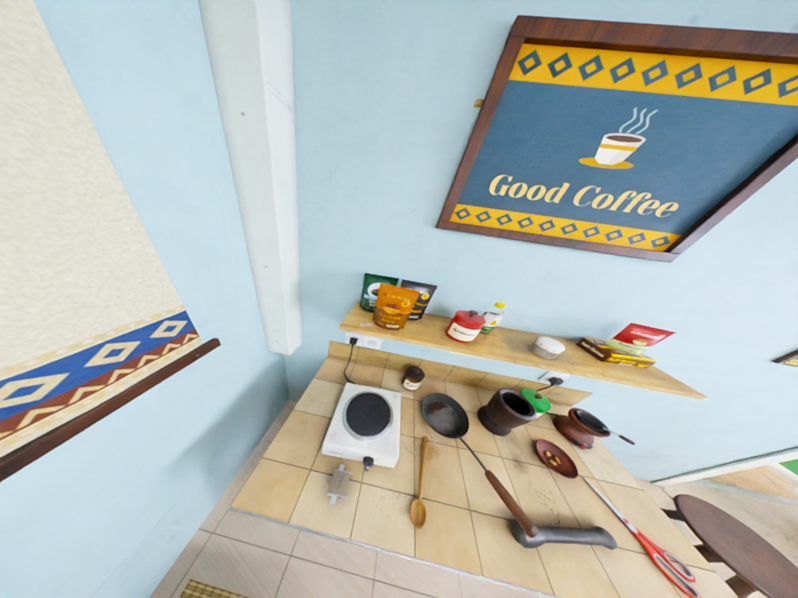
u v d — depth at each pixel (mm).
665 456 935
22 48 194
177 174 346
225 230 467
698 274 486
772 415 694
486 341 558
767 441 769
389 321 525
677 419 782
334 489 460
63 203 242
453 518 457
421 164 452
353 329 525
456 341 535
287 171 469
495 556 412
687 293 514
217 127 385
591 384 751
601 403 801
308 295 730
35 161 217
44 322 252
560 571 405
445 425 672
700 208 412
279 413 1152
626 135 371
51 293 252
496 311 638
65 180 239
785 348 553
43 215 231
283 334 735
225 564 655
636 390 731
